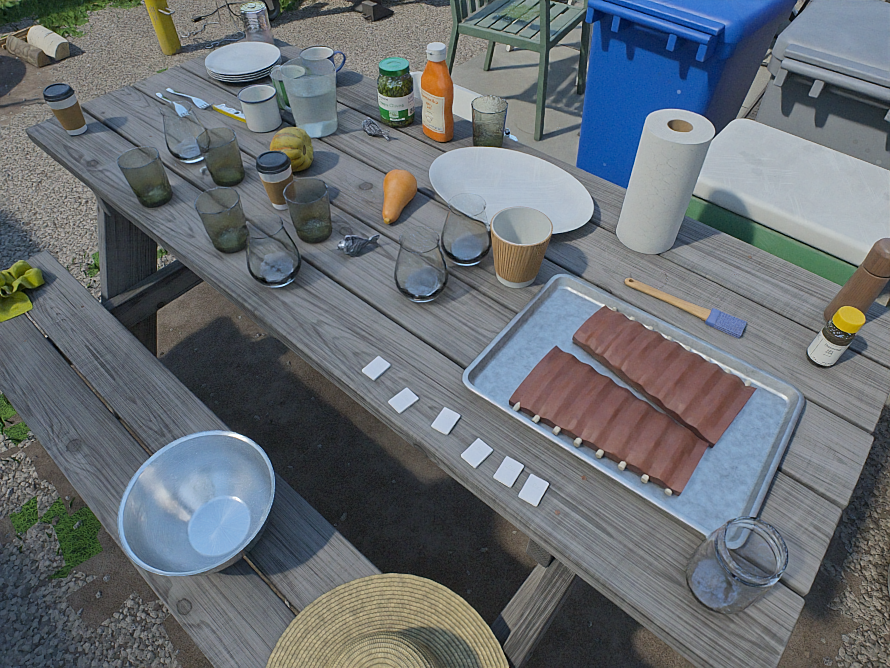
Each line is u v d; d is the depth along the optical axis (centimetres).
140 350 132.5
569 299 98.4
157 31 323.0
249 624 94.4
